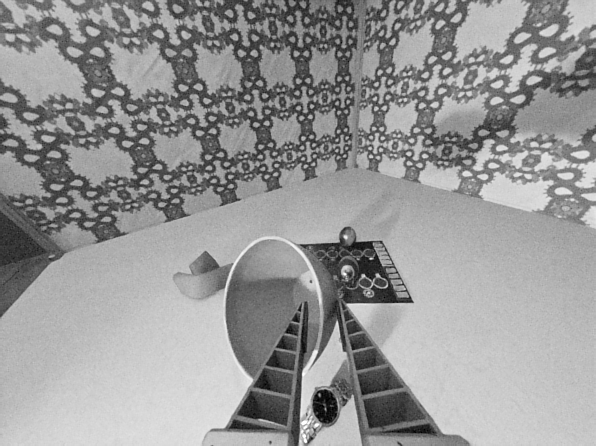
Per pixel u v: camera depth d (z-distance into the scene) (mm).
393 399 68
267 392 71
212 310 370
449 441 51
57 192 539
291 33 657
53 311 408
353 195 752
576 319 290
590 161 429
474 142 591
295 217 649
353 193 768
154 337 335
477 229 496
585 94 406
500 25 471
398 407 69
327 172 1008
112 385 279
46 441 235
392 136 818
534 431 202
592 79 394
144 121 566
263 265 179
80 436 235
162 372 286
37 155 492
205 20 540
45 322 386
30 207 525
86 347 332
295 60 700
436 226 525
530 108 475
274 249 166
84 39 452
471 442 200
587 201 451
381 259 437
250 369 131
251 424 63
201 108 621
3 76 420
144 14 481
